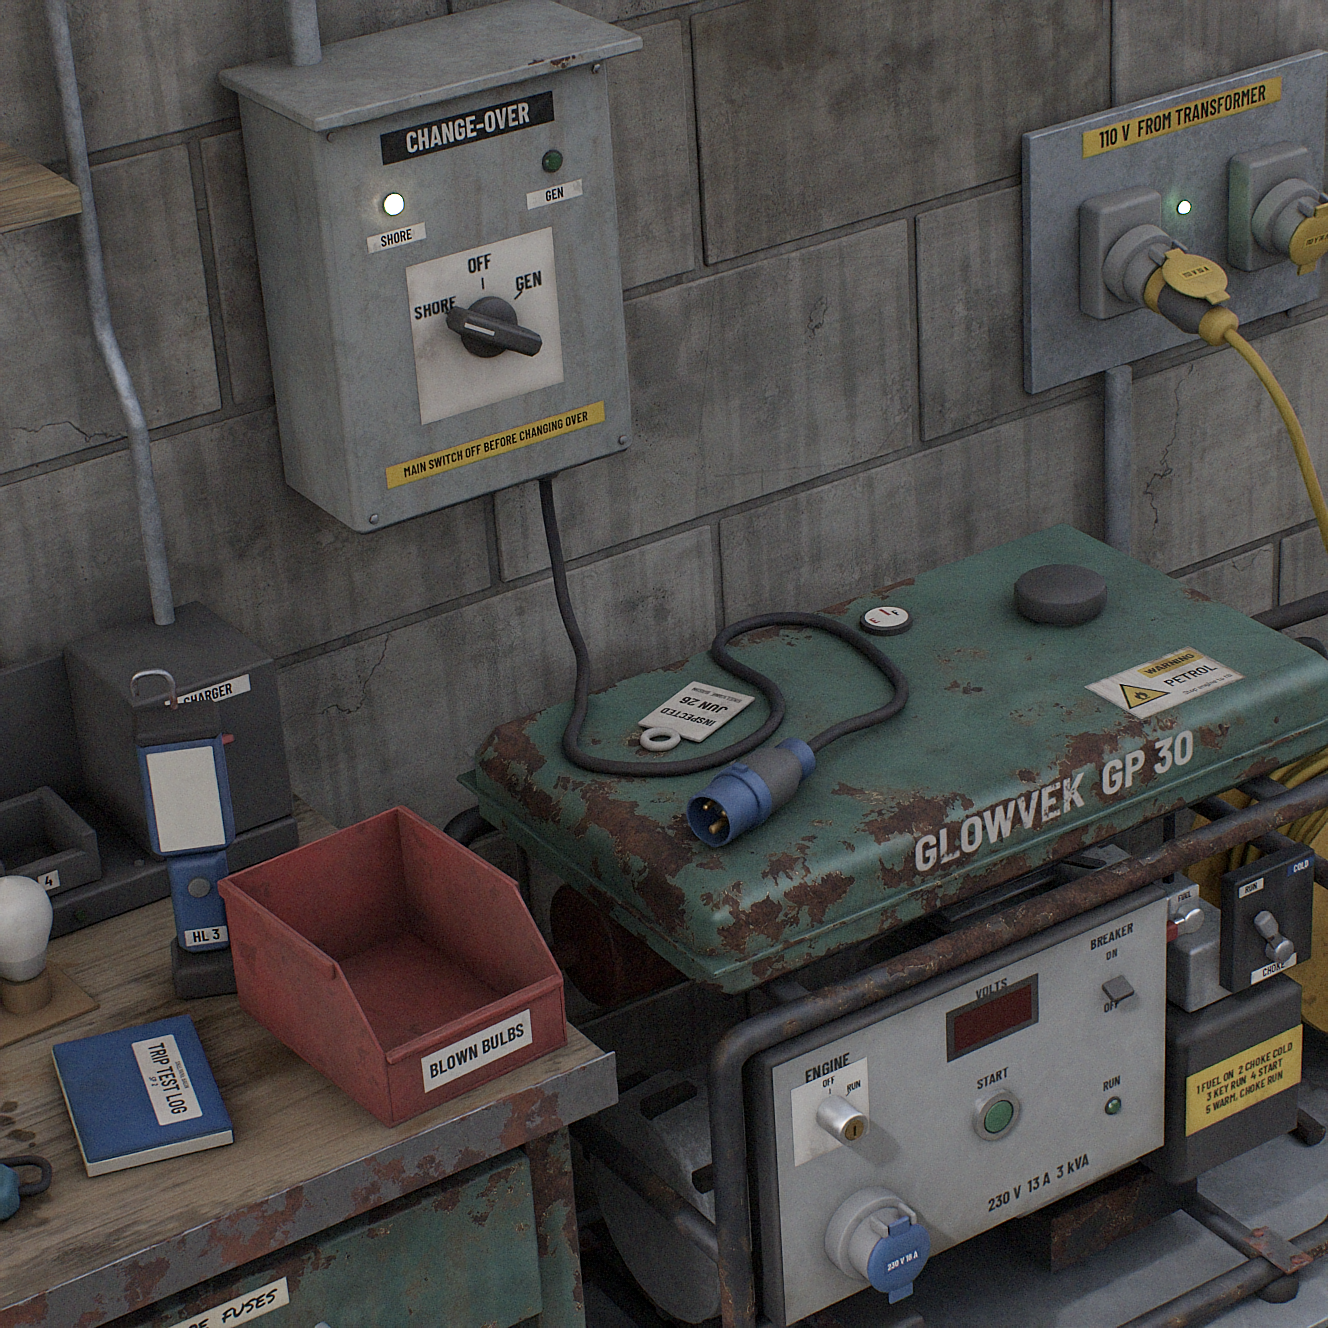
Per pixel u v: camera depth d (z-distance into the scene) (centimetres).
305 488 262.0
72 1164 223.3
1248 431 326.0
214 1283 221.9
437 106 246.0
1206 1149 280.6
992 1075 256.7
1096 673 266.7
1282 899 274.1
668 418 285.5
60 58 239.2
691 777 255.8
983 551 287.8
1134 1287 292.4
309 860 238.0
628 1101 273.3
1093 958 258.2
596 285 260.0
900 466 302.4
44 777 259.1
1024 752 256.0
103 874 251.3
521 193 253.0
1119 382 309.6
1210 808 289.5
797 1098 245.5
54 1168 223.0
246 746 252.4
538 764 259.7
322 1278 225.8
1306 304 324.1
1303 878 274.6
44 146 244.1
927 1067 252.2
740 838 247.2
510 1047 228.9
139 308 253.3
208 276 256.1
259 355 260.7
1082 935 256.5
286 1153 222.9
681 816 250.6
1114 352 309.7
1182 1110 277.4
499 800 263.4
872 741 259.1
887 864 246.4
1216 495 326.9
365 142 243.8
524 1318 237.8
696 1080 273.8
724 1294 251.7
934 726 260.6
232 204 254.5
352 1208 223.0
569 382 262.0
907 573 307.7
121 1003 240.6
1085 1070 262.6
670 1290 273.9
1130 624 273.9
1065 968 256.8
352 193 244.7
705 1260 268.1
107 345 249.1
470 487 260.4
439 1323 233.4
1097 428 314.5
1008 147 295.6
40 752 258.0
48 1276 212.7
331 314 248.2
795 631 276.6
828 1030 245.7
